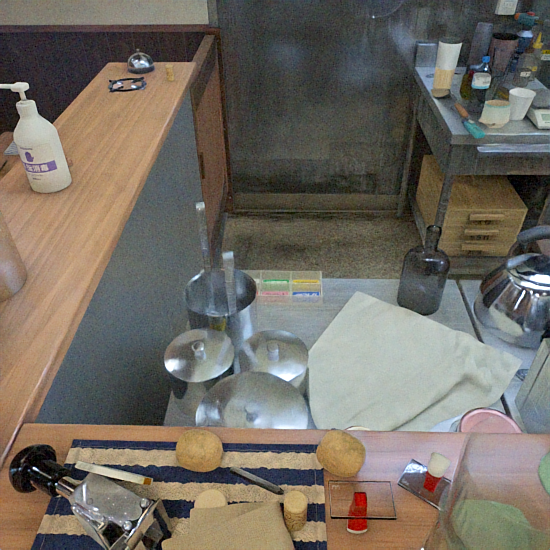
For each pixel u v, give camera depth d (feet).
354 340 3.349
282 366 2.721
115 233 2.953
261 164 8.935
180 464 1.707
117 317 3.288
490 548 1.557
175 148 4.872
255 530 1.535
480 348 3.286
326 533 1.606
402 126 8.413
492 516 1.631
